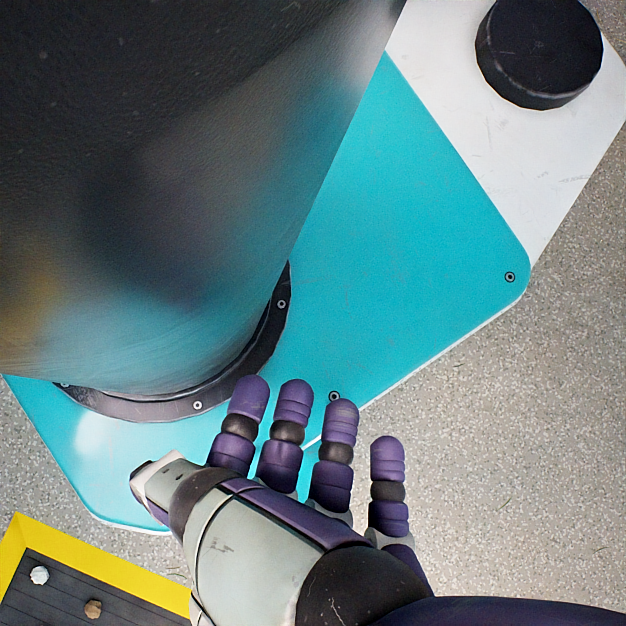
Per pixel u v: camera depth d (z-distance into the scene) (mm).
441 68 348
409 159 337
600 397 560
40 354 83
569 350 563
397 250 331
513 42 335
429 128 339
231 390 311
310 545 72
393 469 158
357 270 329
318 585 67
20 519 517
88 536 520
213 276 79
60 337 73
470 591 536
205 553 85
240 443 156
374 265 330
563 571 543
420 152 338
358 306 327
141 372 146
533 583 540
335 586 65
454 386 553
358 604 63
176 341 116
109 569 516
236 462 154
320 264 328
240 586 74
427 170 337
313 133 55
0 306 51
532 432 553
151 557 522
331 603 64
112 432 312
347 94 57
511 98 345
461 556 538
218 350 183
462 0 353
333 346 324
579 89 336
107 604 512
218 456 155
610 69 355
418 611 57
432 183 336
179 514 100
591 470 553
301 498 403
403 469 159
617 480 554
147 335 94
